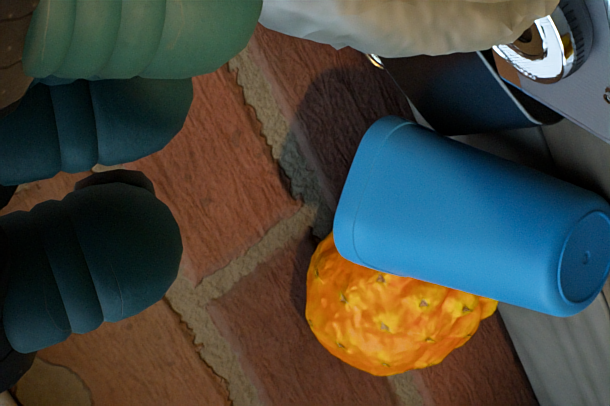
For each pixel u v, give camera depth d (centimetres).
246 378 73.7
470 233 59.4
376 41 20.7
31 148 14.0
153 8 10.5
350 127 72.3
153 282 15.2
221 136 68.6
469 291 61.1
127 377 70.0
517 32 21.9
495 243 58.7
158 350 70.4
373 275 67.7
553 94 46.8
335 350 71.0
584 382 75.1
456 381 81.5
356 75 71.6
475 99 58.1
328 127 71.6
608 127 45.2
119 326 68.8
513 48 44.1
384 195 61.8
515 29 21.9
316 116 71.1
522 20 21.9
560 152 61.2
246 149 69.5
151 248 15.1
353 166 62.8
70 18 10.2
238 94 68.4
